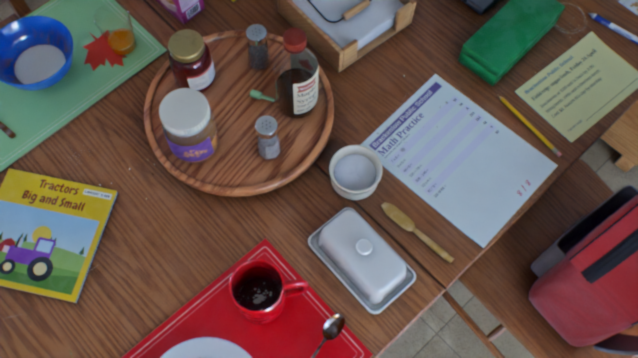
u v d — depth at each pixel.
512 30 1.161
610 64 1.191
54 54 1.176
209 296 1.005
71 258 1.026
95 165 1.105
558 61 1.194
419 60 1.196
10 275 1.015
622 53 1.202
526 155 1.112
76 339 0.981
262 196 1.081
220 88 1.131
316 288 1.014
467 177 1.095
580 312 1.125
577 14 1.241
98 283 1.018
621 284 0.986
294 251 1.040
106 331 0.986
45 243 1.037
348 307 1.002
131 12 1.243
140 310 1.000
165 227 1.058
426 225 1.059
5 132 1.124
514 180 1.092
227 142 1.086
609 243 0.979
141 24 1.231
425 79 1.179
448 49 1.207
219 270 1.027
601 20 1.224
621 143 1.844
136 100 1.160
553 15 1.175
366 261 0.974
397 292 1.006
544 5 1.185
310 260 1.034
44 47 1.182
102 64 1.188
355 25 1.178
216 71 1.146
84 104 1.151
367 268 0.969
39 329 0.988
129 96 1.164
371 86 1.172
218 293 1.007
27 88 1.105
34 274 1.015
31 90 1.120
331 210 1.070
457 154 1.113
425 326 1.736
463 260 1.034
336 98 1.162
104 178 1.095
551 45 1.210
